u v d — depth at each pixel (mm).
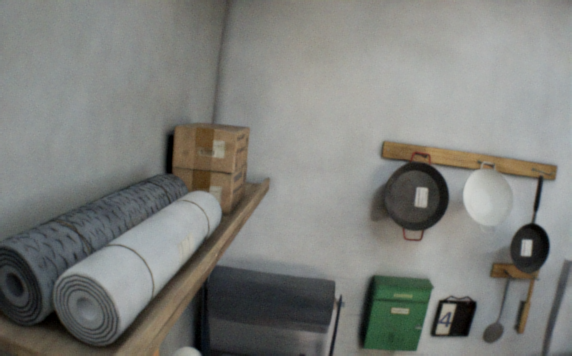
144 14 847
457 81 1521
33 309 422
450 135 1553
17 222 504
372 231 1627
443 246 1617
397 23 1505
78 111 652
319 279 1532
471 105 1530
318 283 1492
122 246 518
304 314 1426
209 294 1447
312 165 1606
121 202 696
